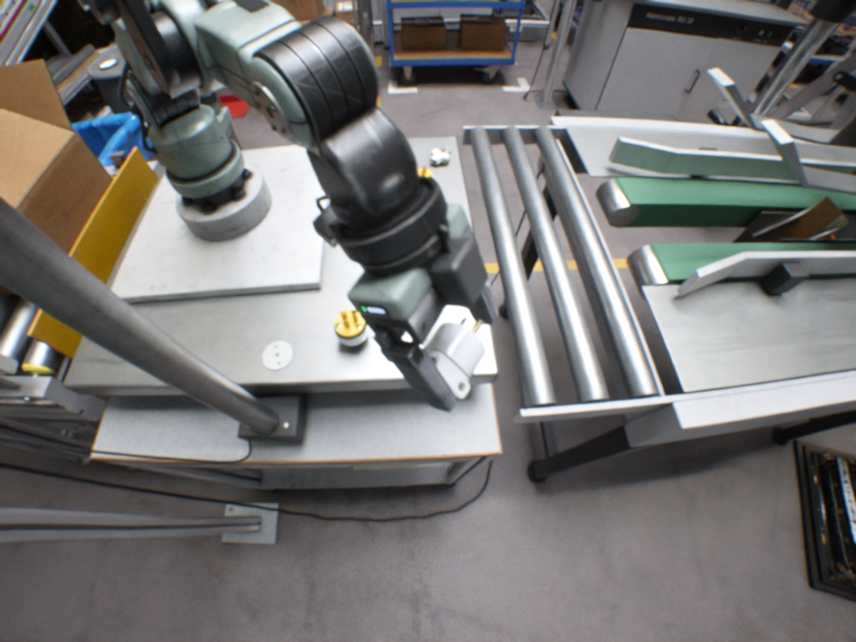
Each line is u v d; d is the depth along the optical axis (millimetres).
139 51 159
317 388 440
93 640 844
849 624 835
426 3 1918
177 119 394
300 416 457
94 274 526
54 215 452
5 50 1102
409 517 1054
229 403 331
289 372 432
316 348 449
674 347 449
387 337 185
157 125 403
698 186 616
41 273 147
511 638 881
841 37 2372
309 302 485
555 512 1057
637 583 938
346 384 430
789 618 849
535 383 426
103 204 544
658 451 1142
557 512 1057
